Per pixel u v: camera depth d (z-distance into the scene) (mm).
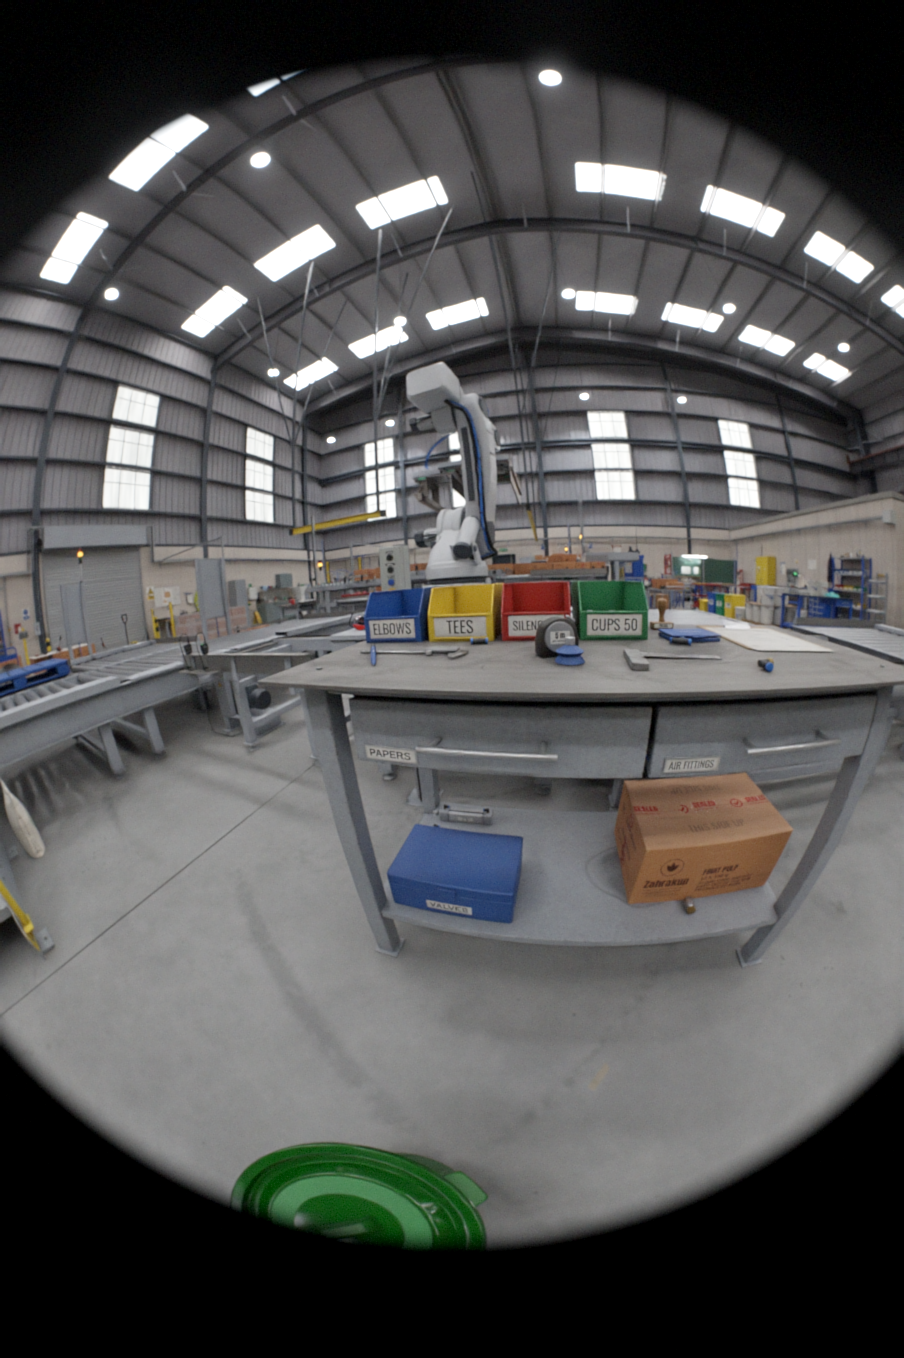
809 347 5009
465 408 2979
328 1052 393
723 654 491
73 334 2482
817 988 244
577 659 503
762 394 9094
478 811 1021
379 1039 450
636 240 4347
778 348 6189
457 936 781
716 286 4898
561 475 13049
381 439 14664
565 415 12327
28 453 2997
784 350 6090
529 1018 500
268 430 11771
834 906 440
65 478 4357
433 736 513
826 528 5479
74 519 4951
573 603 852
